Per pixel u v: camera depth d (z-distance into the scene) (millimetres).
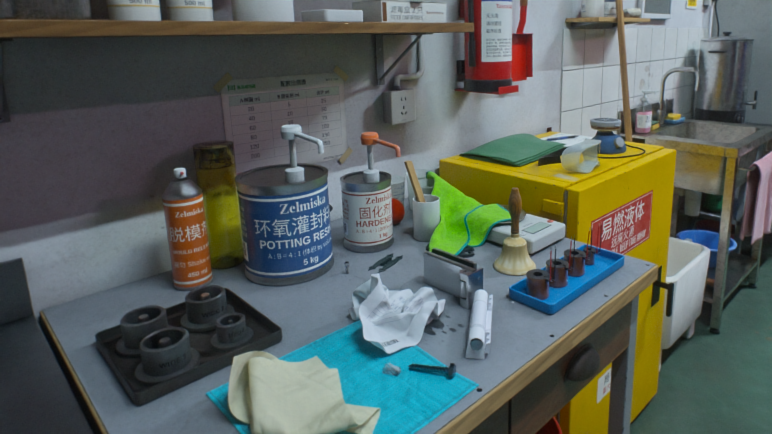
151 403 657
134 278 999
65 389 686
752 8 2859
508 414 766
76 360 747
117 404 656
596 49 2122
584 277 969
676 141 2178
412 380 689
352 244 1105
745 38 2655
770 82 2857
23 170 855
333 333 802
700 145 2113
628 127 1967
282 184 928
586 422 1421
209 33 820
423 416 625
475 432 703
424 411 633
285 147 1187
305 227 957
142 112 969
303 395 646
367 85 1330
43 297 899
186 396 668
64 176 897
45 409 649
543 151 1545
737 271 2440
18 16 697
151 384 682
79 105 898
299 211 944
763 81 2880
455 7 1518
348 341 780
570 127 2061
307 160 1233
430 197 1189
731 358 2041
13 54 826
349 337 791
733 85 2685
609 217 1347
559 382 856
